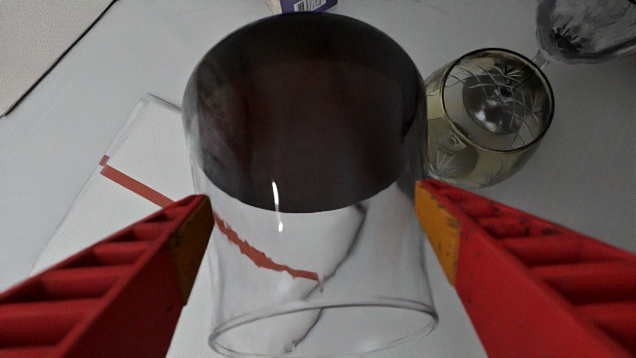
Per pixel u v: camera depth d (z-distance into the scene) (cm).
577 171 32.0
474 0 35.6
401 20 35.3
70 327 5.3
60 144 33.3
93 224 31.0
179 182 31.8
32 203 32.2
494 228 7.4
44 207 32.1
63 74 34.8
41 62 34.5
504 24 35.0
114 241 7.6
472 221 7.4
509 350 5.9
